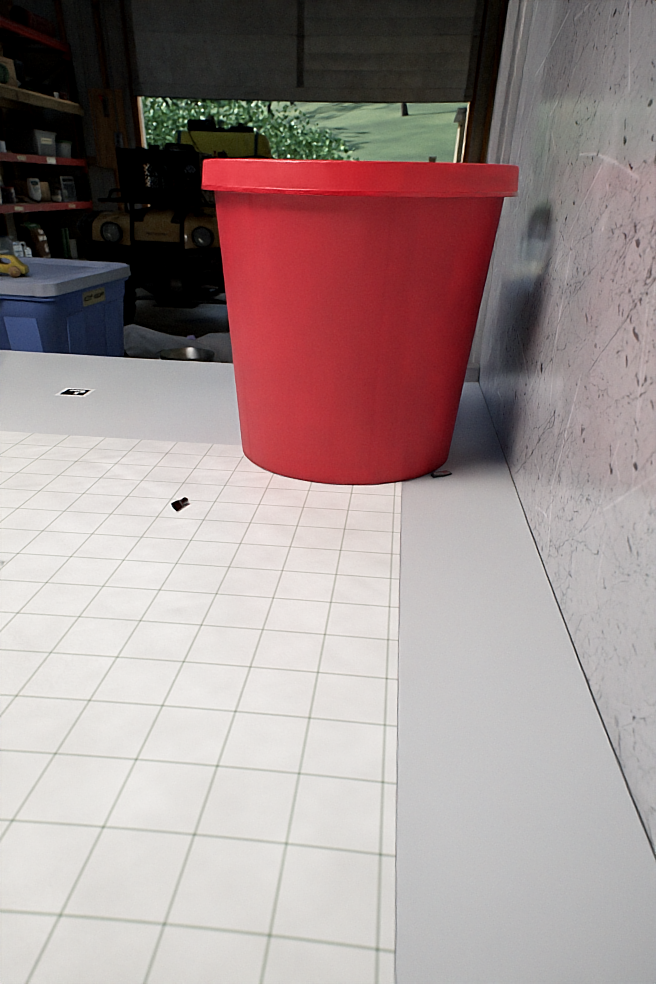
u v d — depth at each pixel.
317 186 0.626
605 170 0.547
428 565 0.619
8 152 7.812
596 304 0.530
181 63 8.344
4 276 2.201
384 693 0.461
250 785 0.391
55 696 0.455
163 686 0.464
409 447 0.774
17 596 0.561
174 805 0.379
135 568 0.603
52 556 0.621
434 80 8.164
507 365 0.914
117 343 2.577
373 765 0.406
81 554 0.624
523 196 0.918
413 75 8.164
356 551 0.638
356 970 0.307
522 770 0.407
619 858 0.360
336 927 0.323
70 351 2.247
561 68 0.764
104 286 2.396
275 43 8.171
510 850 0.361
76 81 8.660
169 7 8.144
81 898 0.334
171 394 1.102
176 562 0.614
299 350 0.715
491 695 0.464
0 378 1.157
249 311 0.733
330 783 0.393
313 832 0.365
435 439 0.795
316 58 8.188
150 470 0.808
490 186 0.663
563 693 0.469
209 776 0.397
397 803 0.384
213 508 0.717
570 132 0.683
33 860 0.352
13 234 8.757
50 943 0.317
